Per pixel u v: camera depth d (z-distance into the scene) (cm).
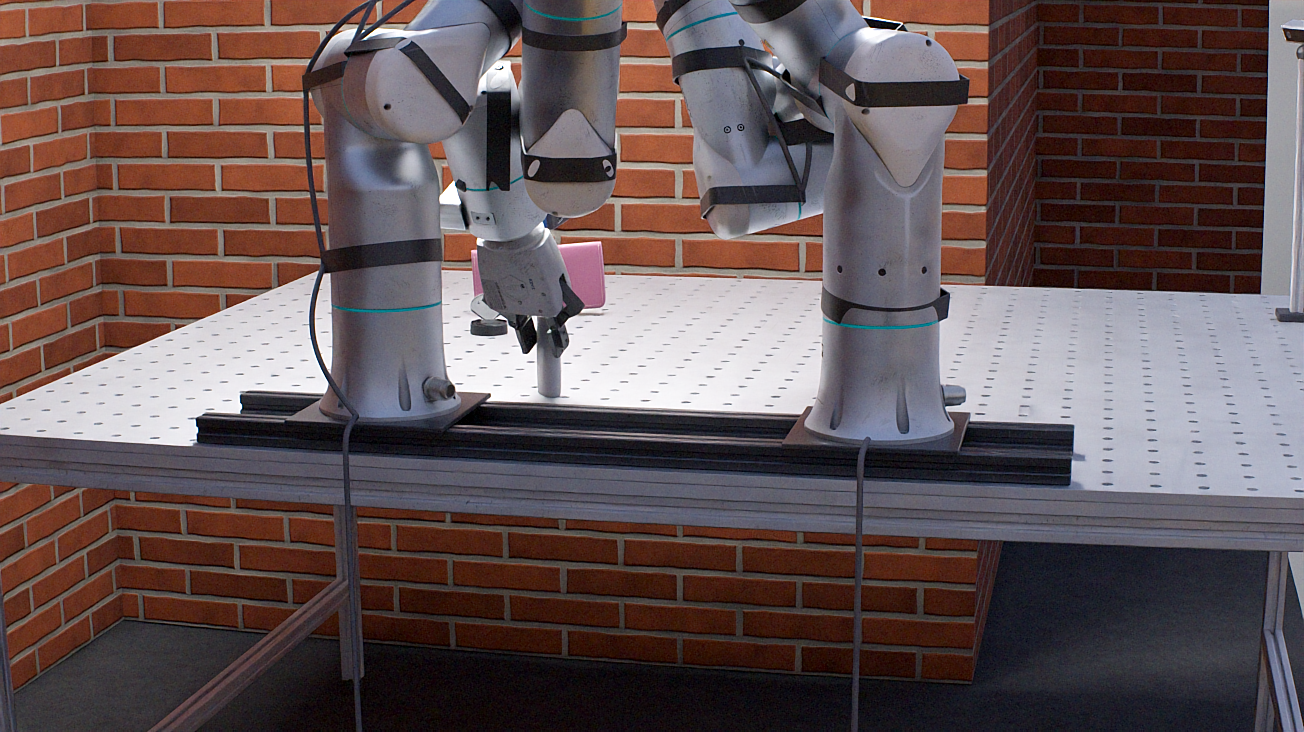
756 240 362.2
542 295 242.0
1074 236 569.6
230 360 275.5
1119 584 426.4
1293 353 275.0
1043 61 562.6
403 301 222.7
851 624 371.4
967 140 350.6
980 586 379.7
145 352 281.4
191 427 236.1
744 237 362.6
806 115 221.2
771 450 213.8
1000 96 386.7
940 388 216.6
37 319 368.3
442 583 388.0
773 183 226.9
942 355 275.8
